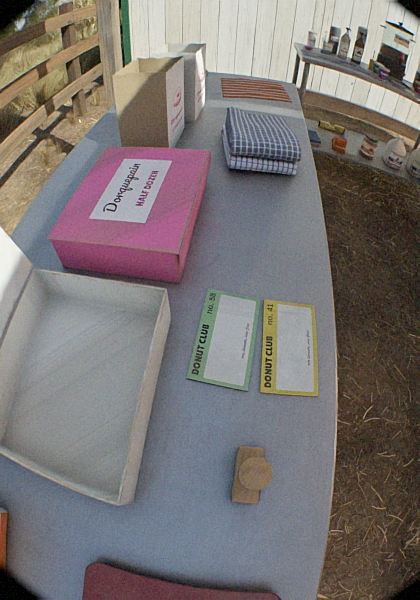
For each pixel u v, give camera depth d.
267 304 0.411
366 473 1.017
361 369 1.274
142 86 0.472
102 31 1.003
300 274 0.444
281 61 2.530
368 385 1.232
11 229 1.669
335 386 0.354
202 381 0.351
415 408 1.161
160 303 0.369
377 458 1.049
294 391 0.348
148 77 0.454
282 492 0.286
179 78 0.525
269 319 0.399
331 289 0.433
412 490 0.946
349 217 1.822
